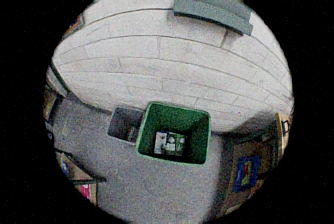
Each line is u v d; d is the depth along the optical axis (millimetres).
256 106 524
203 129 682
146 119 614
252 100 488
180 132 1052
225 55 321
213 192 744
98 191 630
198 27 258
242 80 396
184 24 259
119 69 491
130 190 742
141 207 627
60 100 1174
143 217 529
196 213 582
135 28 289
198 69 416
